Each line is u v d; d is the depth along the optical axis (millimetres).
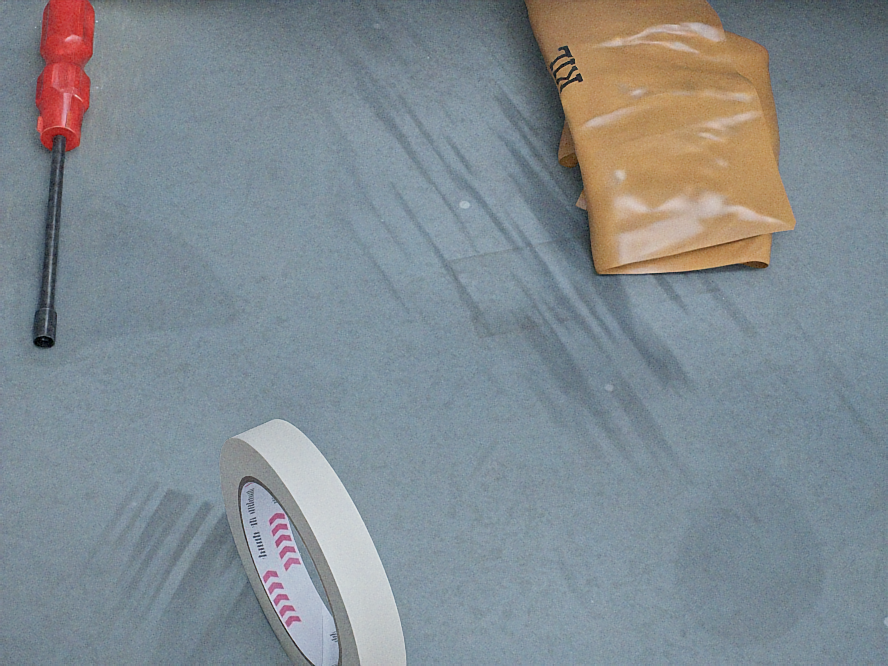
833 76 1112
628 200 1014
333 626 870
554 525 929
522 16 1131
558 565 916
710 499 940
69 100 1049
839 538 930
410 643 889
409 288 1010
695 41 1067
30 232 1023
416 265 1019
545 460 950
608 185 1016
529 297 1009
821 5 1146
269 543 876
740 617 903
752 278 1022
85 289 1002
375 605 793
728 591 911
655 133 1025
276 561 877
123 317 992
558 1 1093
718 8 1141
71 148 1051
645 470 949
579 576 913
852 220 1048
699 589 911
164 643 884
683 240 1013
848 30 1134
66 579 902
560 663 885
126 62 1098
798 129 1087
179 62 1099
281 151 1063
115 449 945
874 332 1004
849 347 998
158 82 1090
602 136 1023
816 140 1082
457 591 905
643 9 1080
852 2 1148
